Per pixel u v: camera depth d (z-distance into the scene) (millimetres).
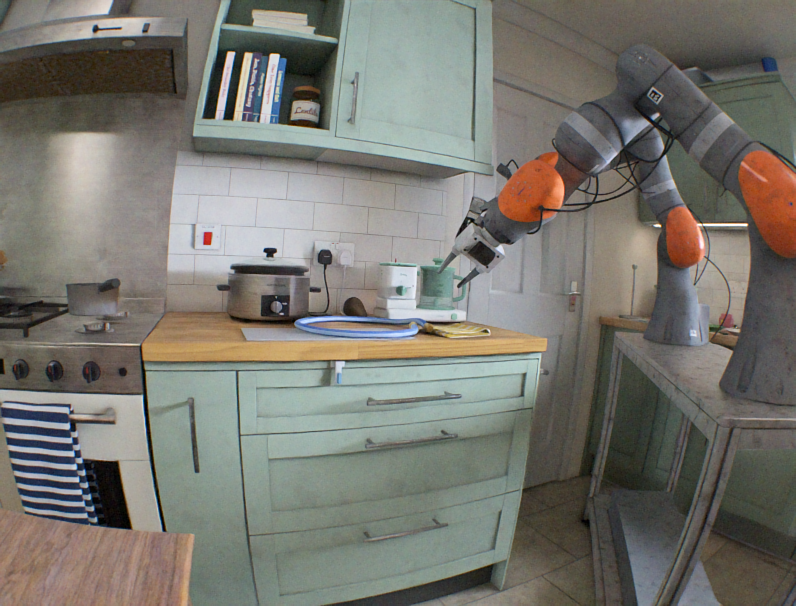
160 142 1251
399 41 1243
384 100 1248
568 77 1948
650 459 1844
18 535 400
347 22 1164
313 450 972
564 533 1665
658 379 966
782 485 1174
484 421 1165
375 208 1594
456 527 1182
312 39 1135
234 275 1181
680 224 1305
